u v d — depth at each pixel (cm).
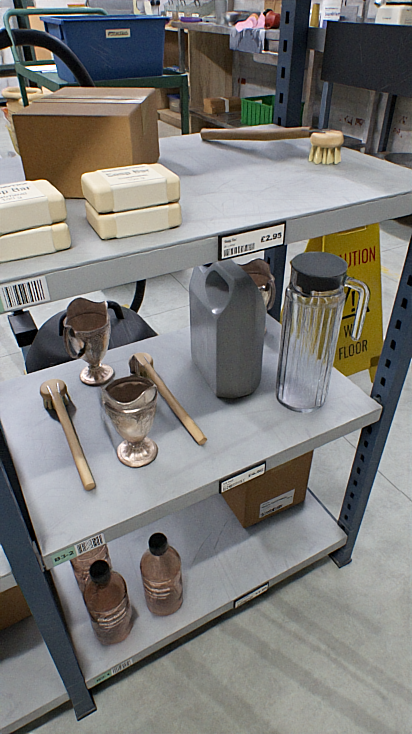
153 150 65.5
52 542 63.7
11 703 82.5
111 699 93.8
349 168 66.3
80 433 79.3
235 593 97.5
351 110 340.9
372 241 149.2
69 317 85.3
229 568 101.7
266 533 108.3
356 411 83.4
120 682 96.1
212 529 109.1
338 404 84.8
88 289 45.3
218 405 84.6
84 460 72.4
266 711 92.2
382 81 69.6
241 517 108.2
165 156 71.3
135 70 185.0
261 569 101.5
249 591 98.1
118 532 67.1
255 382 86.5
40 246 43.9
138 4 613.8
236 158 70.4
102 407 84.3
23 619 93.5
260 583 99.1
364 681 96.2
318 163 68.3
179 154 72.1
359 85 73.3
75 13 229.7
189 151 73.5
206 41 418.3
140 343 99.5
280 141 78.2
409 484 134.6
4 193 42.8
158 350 97.6
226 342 79.0
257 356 83.1
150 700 93.7
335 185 60.6
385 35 67.1
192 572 101.0
